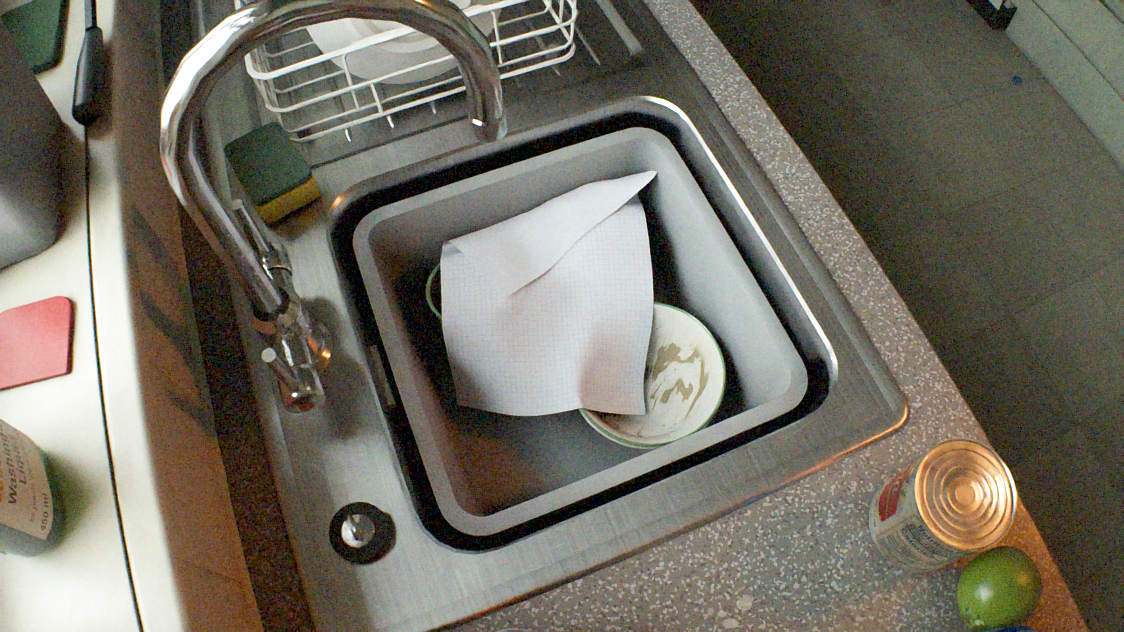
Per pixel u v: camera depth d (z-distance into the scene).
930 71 2.047
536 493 0.734
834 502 0.564
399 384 0.635
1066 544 1.407
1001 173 1.872
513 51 0.794
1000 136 1.936
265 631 0.515
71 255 0.467
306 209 0.689
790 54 2.058
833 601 0.529
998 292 1.698
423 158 0.716
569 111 0.745
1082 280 1.717
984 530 0.466
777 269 0.669
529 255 0.759
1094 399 1.564
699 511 0.559
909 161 1.882
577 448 0.756
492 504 0.728
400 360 0.646
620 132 0.767
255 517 0.556
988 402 1.565
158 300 0.571
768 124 0.743
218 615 0.458
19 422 0.409
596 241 0.754
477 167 0.749
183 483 0.491
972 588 0.488
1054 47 1.911
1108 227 1.798
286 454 0.578
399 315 0.720
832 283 0.652
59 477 0.394
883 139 1.915
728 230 0.731
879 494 0.554
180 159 0.386
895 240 1.764
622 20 0.810
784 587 0.534
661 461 0.606
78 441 0.405
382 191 0.722
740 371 0.734
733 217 0.713
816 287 0.652
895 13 2.165
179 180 0.398
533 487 0.737
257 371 0.610
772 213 0.688
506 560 0.543
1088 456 1.498
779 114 1.948
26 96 0.458
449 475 0.610
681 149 0.772
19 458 0.352
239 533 0.550
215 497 0.544
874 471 0.576
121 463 0.400
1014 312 1.672
